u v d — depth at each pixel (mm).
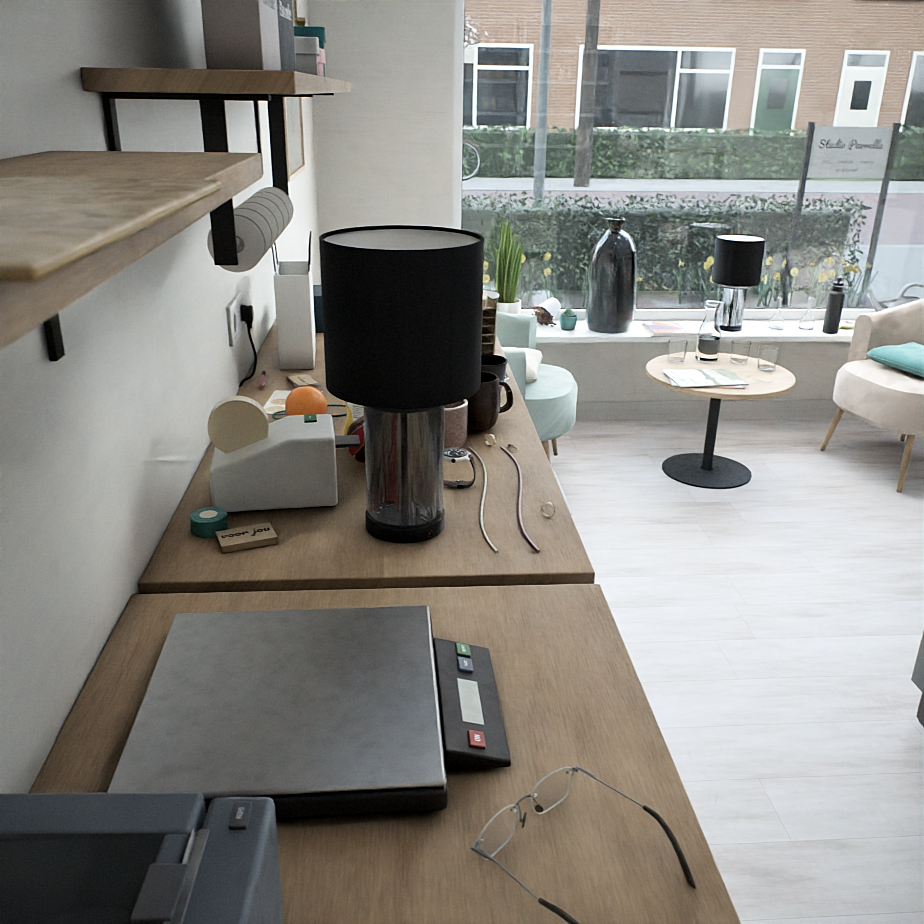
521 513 1381
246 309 1930
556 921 702
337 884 731
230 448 1365
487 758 845
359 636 990
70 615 938
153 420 1265
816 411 4478
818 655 2587
